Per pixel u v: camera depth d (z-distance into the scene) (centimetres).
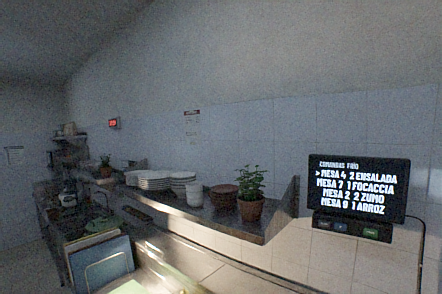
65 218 234.4
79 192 285.0
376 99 69.6
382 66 66.8
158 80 152.1
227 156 118.7
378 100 69.2
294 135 92.8
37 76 301.4
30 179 334.0
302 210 94.0
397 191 62.5
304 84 86.7
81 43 205.8
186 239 153.2
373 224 67.6
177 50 135.3
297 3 82.5
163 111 151.8
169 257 125.0
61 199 267.2
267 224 83.8
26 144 327.6
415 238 66.1
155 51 151.4
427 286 65.8
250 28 99.1
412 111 63.0
